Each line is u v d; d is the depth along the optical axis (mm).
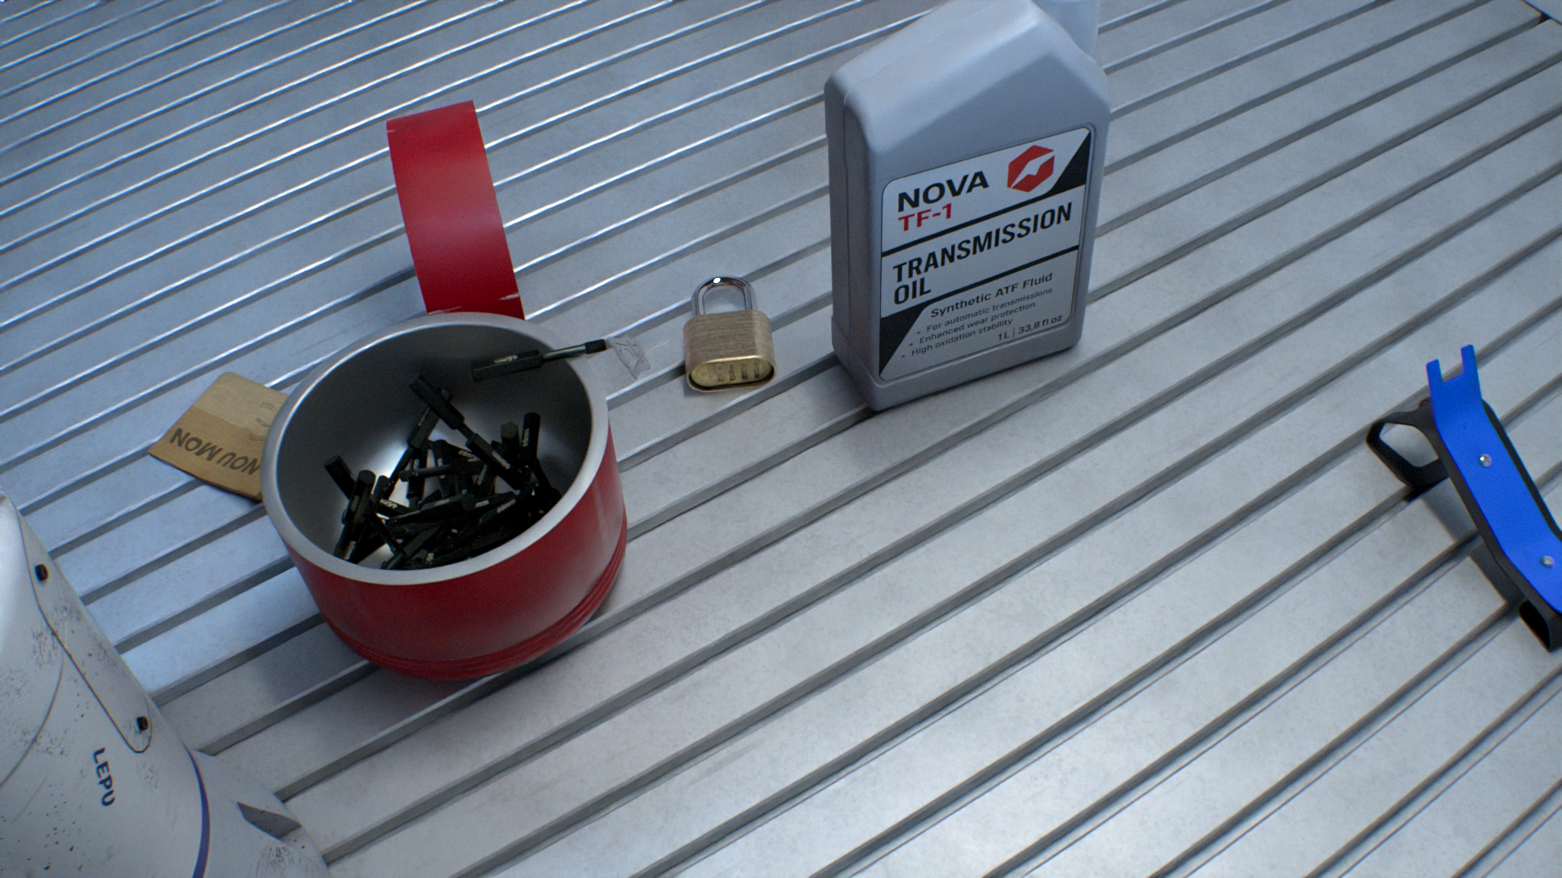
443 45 1077
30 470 807
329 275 907
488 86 1037
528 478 726
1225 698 683
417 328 728
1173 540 746
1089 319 855
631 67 1043
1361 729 680
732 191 943
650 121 1000
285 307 889
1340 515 752
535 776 669
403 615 642
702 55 1049
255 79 1064
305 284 902
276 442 679
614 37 1071
